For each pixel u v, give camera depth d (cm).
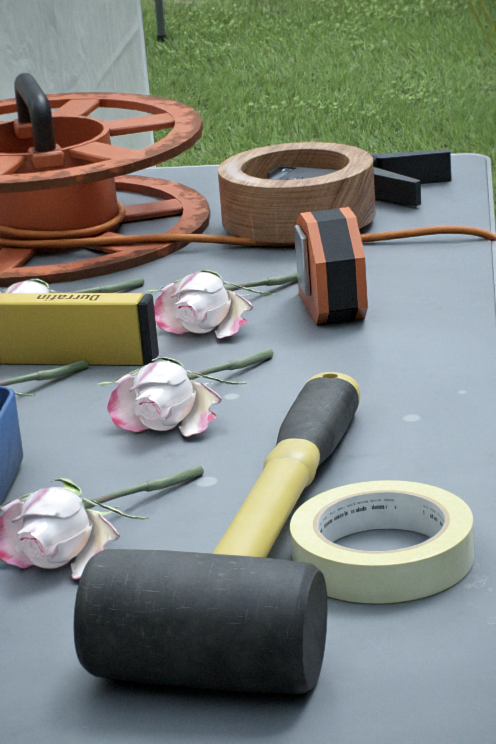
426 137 419.7
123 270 131.5
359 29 522.7
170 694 79.4
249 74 482.5
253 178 133.3
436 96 451.9
